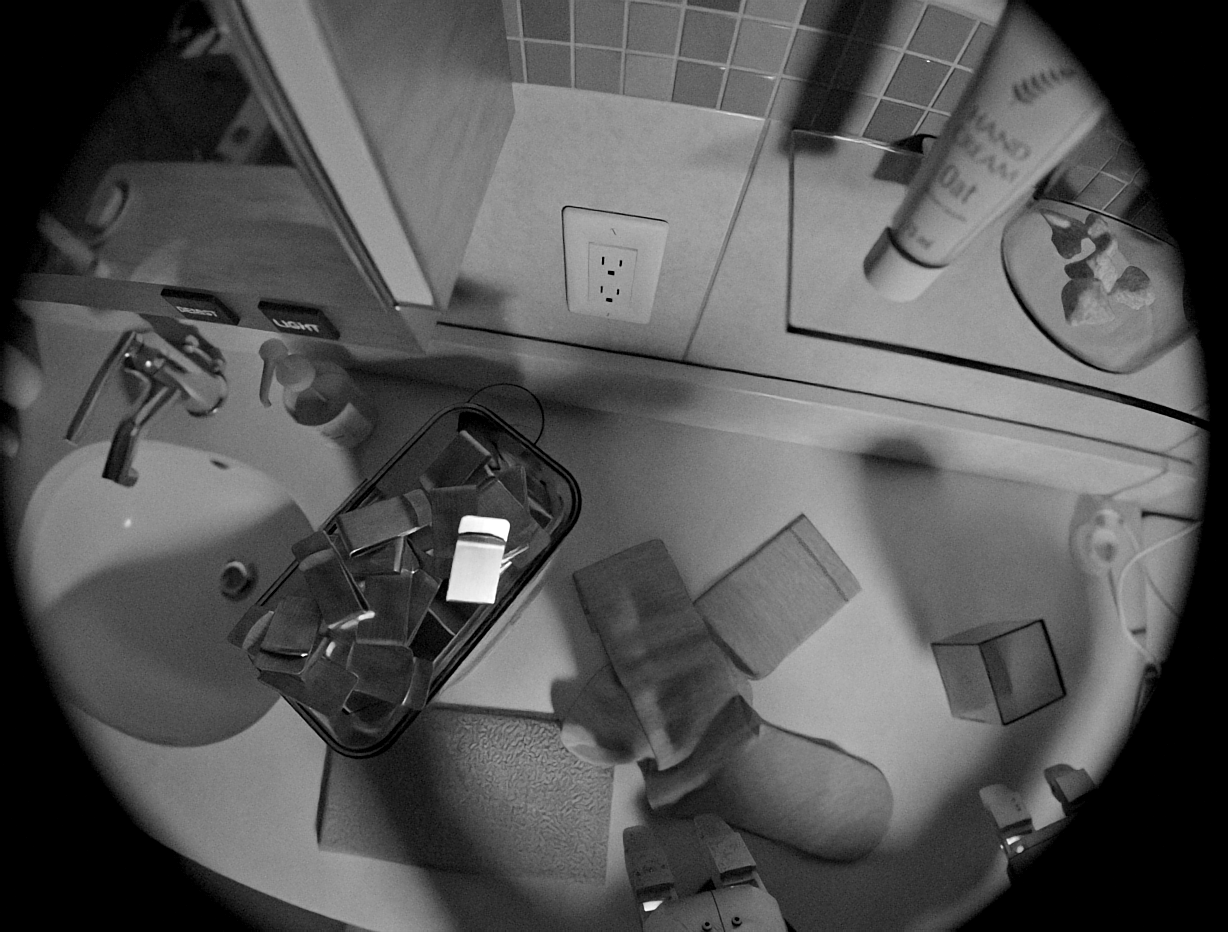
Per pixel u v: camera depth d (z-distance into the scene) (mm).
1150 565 592
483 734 460
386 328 248
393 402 580
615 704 463
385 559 276
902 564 532
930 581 527
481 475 305
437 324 502
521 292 438
